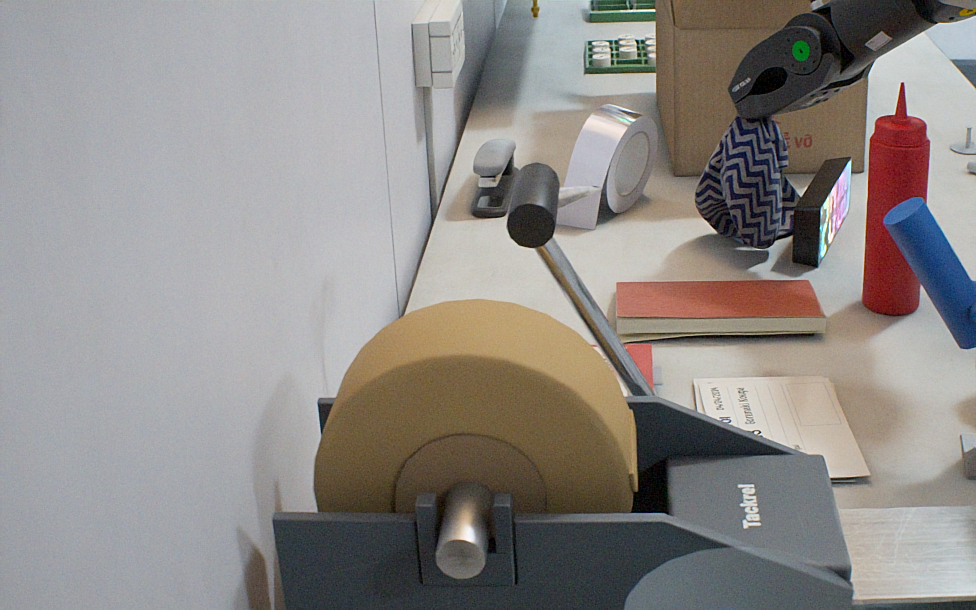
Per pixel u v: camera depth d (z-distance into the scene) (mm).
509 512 678
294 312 859
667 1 1502
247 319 748
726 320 1145
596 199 1386
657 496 815
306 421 887
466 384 687
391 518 690
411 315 741
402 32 1303
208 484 670
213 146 685
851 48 1156
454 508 688
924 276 897
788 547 707
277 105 817
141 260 578
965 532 761
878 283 1176
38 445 467
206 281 672
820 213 1260
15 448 447
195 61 653
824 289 1240
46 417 474
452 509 688
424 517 683
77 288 506
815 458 786
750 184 1275
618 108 1414
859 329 1161
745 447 796
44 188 474
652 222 1411
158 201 600
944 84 1846
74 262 503
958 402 1036
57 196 486
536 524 682
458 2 1430
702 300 1190
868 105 1763
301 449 872
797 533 718
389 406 696
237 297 728
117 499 543
